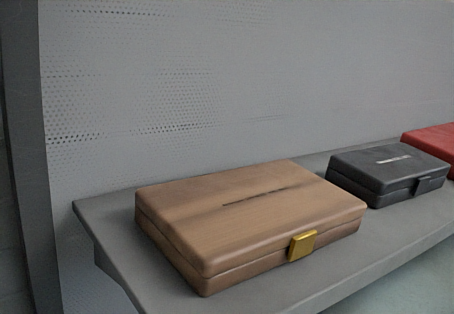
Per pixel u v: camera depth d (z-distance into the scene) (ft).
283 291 0.989
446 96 2.616
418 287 3.413
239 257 0.932
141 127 1.262
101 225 1.134
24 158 1.056
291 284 1.017
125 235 1.107
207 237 0.959
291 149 1.788
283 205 1.158
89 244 1.356
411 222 1.407
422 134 2.014
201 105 1.413
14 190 1.102
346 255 1.168
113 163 1.262
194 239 0.945
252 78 1.447
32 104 1.003
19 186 1.084
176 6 1.141
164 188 1.151
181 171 1.451
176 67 1.237
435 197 1.632
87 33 1.064
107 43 1.111
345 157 1.570
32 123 1.026
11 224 1.290
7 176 1.208
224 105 1.427
